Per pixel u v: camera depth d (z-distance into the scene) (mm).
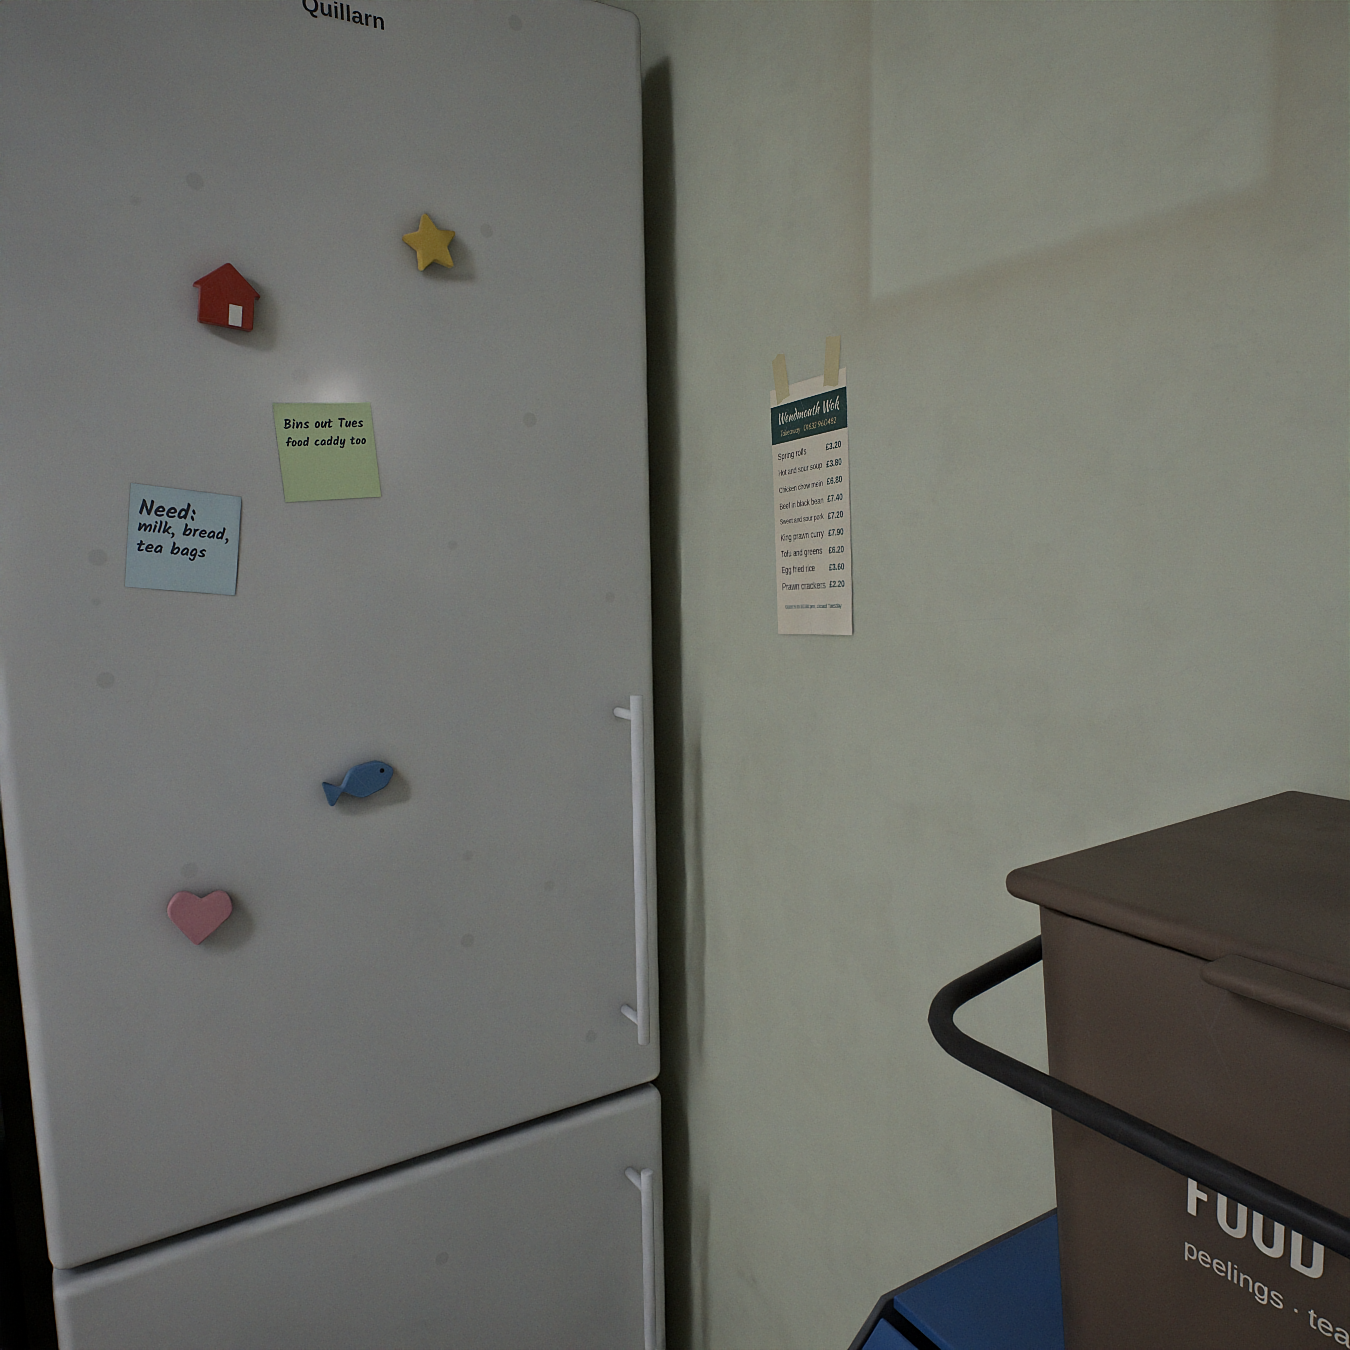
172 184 753
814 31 812
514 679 935
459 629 903
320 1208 889
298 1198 893
